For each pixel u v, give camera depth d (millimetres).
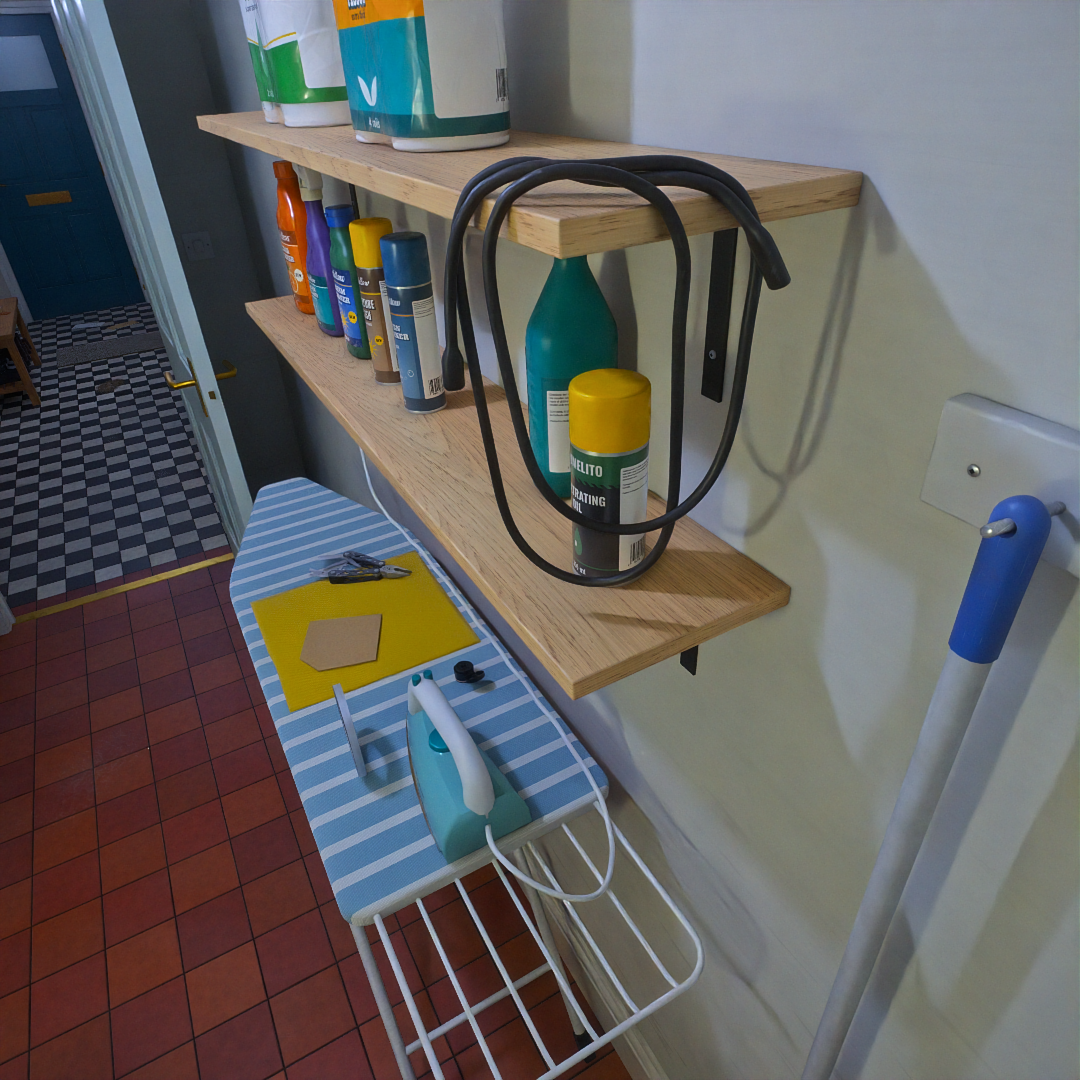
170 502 3494
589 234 389
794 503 606
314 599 1352
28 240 5892
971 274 424
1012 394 424
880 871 546
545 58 719
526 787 990
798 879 768
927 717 467
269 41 917
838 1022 658
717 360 629
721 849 894
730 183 412
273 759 2180
